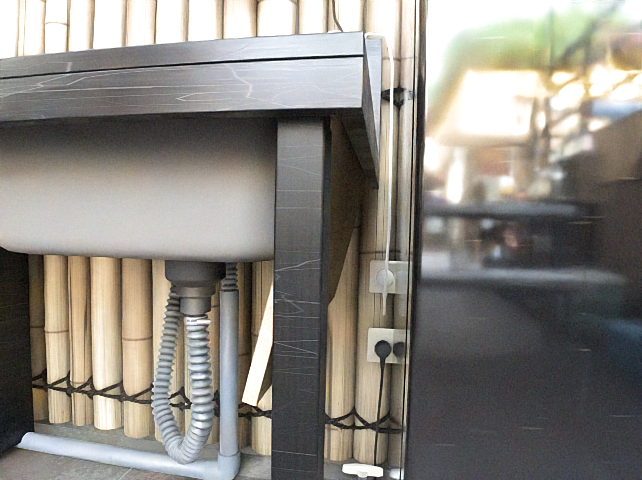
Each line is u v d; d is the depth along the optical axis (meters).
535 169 0.296
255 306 1.012
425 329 0.313
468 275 0.307
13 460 0.981
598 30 0.284
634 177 0.285
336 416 0.980
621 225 0.288
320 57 0.283
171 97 0.302
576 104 0.289
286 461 0.325
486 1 0.296
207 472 0.927
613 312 0.291
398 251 0.672
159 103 0.303
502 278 0.303
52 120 0.324
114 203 0.409
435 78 0.304
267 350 0.350
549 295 0.298
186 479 0.951
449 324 0.310
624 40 0.282
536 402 0.302
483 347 0.307
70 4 1.086
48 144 0.413
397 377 0.535
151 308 1.084
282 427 0.325
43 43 1.098
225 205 0.390
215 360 1.050
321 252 0.315
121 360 1.107
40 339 1.132
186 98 0.300
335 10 0.946
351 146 0.491
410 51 0.430
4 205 0.431
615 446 0.294
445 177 0.306
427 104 0.306
